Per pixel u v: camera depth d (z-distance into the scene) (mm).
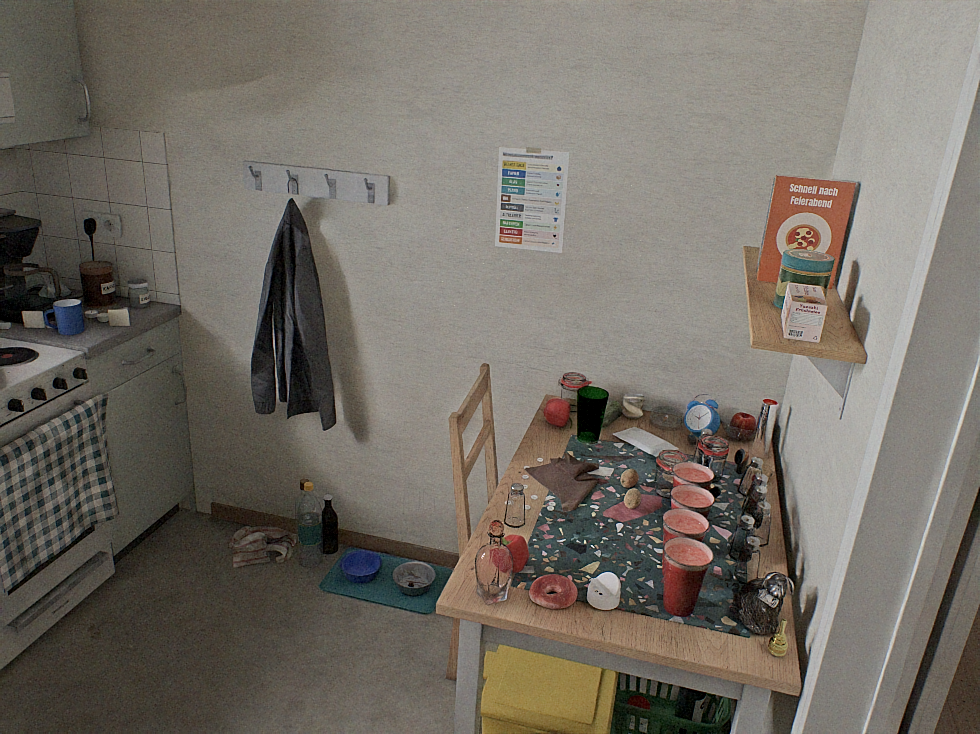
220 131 2583
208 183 2661
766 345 1471
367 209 2548
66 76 2550
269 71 2470
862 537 1269
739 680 1488
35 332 2533
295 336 2722
